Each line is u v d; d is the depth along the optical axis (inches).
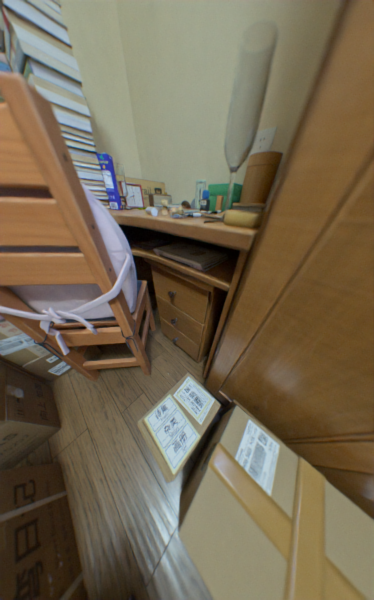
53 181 7.79
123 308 15.58
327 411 9.95
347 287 6.11
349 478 11.29
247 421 13.12
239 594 7.26
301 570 7.77
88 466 19.06
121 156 33.92
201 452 19.68
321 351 8.21
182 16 19.39
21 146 7.16
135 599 12.79
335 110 4.20
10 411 16.08
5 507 11.65
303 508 9.38
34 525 12.61
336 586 7.48
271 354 10.96
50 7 13.75
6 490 12.39
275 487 10.08
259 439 12.12
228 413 15.37
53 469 17.64
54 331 15.99
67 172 7.95
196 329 23.45
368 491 10.58
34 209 8.95
